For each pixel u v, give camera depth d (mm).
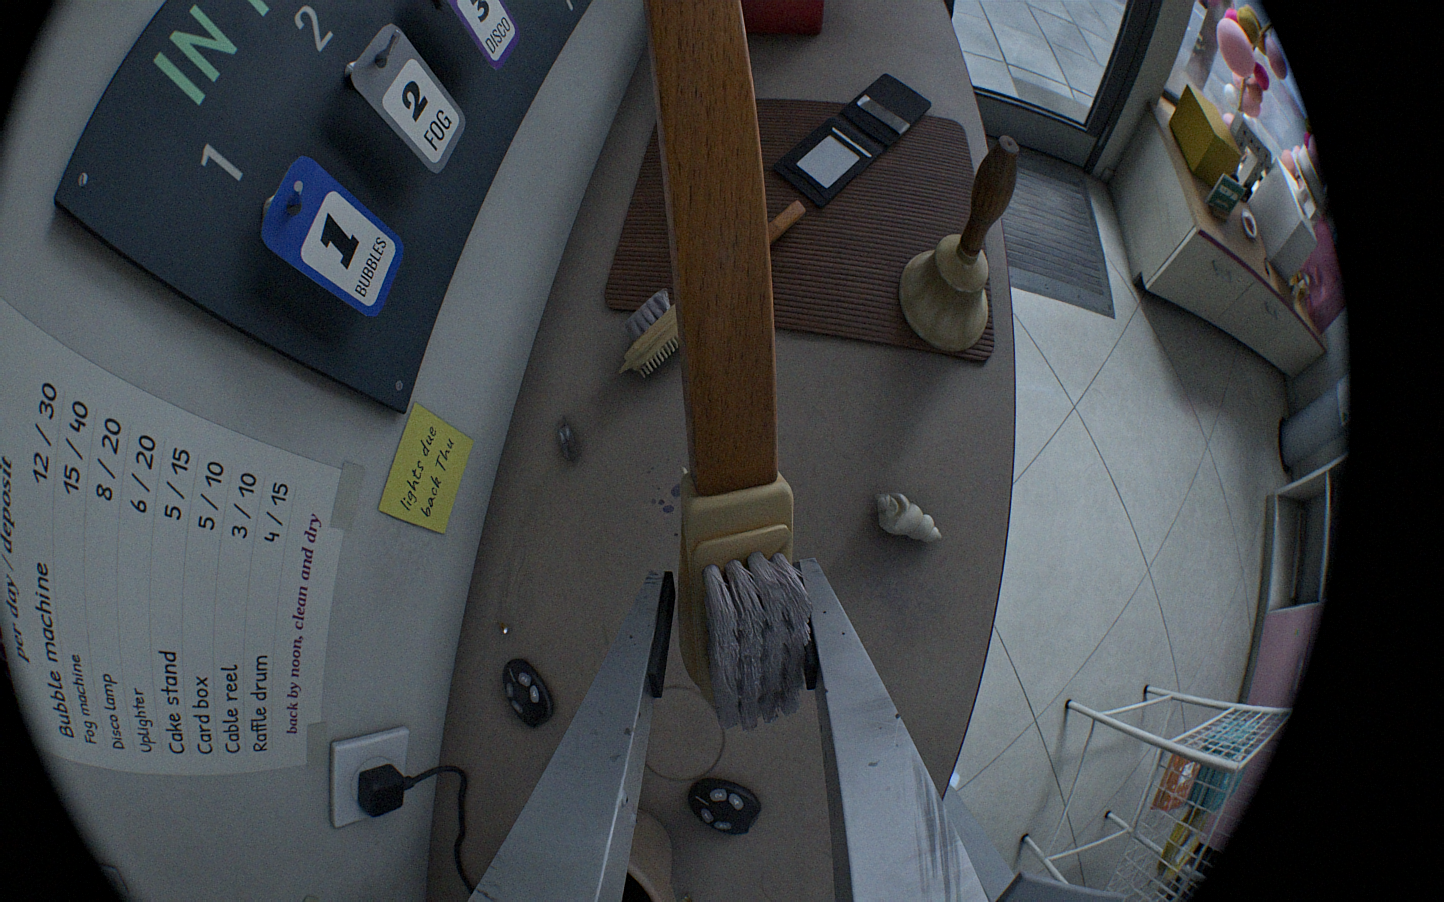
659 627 94
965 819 331
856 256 335
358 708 236
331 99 167
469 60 252
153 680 84
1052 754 641
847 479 295
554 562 345
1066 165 1083
